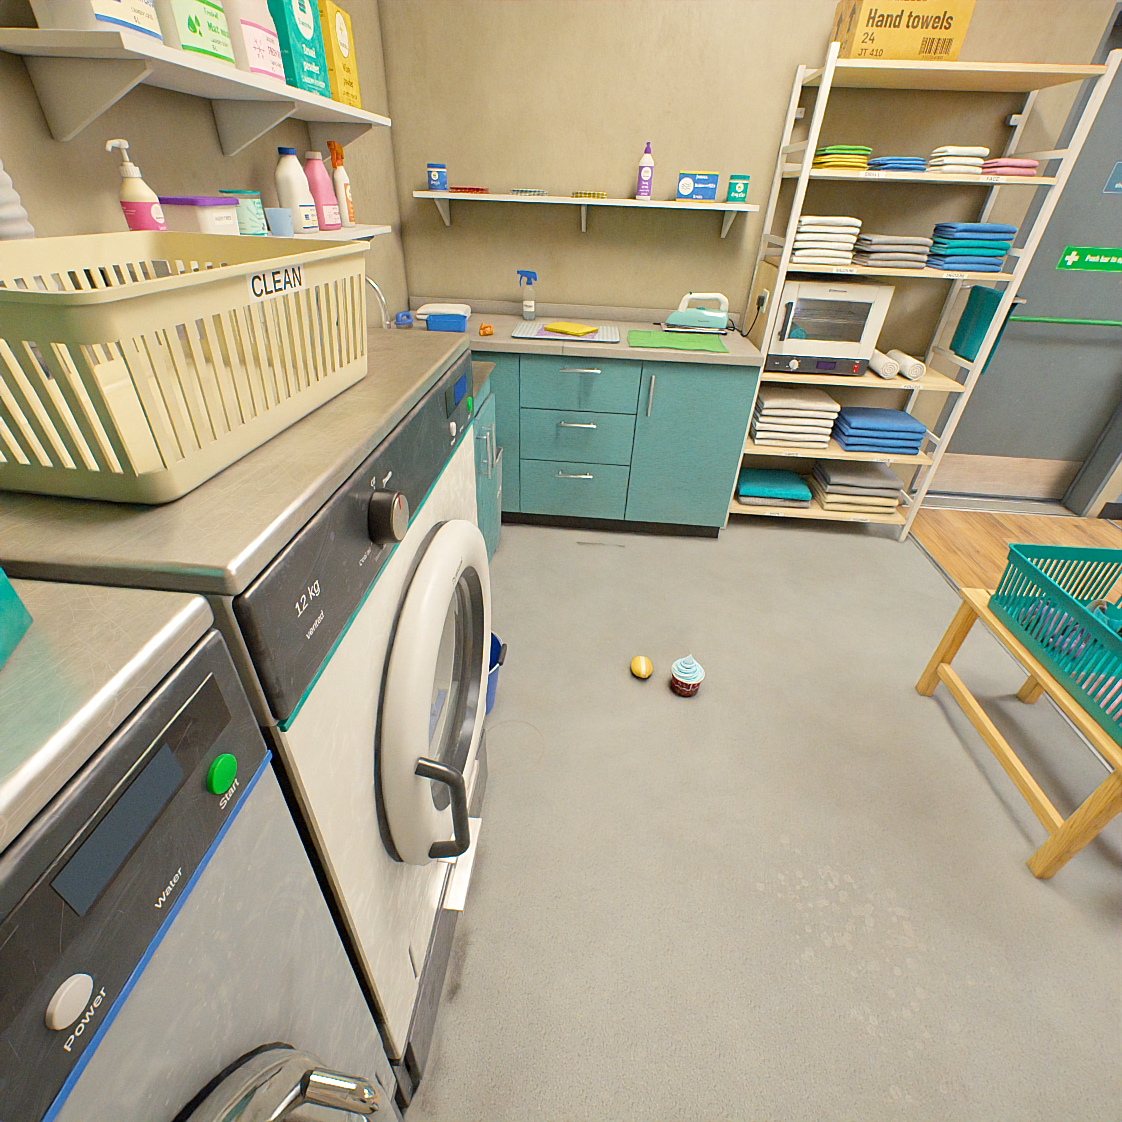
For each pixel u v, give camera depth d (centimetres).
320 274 55.8
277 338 71.2
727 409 236.0
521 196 231.6
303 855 49.1
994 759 172.7
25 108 91.9
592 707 184.7
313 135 177.2
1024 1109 105.9
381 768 65.8
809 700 190.5
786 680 198.0
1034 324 274.9
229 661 35.6
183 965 34.3
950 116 222.7
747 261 256.6
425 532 78.9
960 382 292.7
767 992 120.1
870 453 262.3
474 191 235.0
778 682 197.1
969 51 212.0
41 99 93.7
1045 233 254.3
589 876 139.2
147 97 115.5
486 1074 107.5
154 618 31.3
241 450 48.6
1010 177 198.0
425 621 68.4
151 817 29.6
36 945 23.7
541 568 251.2
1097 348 278.4
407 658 65.7
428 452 75.4
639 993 119.2
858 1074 109.4
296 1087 41.0
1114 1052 113.5
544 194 235.2
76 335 33.5
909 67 184.4
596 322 267.7
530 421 246.3
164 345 69.8
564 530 279.9
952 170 202.1
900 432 256.4
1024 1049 113.5
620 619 223.1
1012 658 211.6
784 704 188.6
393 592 67.4
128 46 83.1
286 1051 43.7
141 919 29.8
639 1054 110.8
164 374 38.8
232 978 39.7
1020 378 289.1
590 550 265.1
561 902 133.9
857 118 225.5
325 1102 42.2
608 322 268.6
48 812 24.3
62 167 98.8
